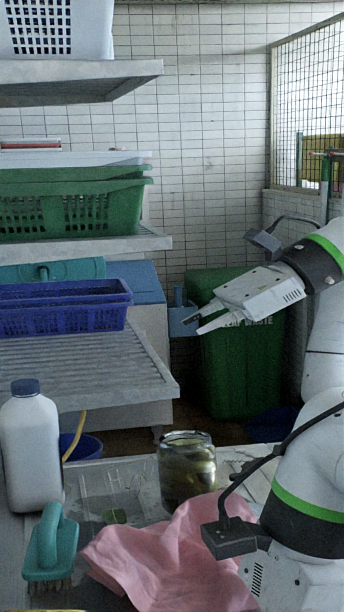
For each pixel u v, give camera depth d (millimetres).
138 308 3101
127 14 3449
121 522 1216
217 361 3443
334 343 1570
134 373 1607
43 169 1348
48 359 1741
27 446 1229
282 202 3507
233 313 1118
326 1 3572
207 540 774
